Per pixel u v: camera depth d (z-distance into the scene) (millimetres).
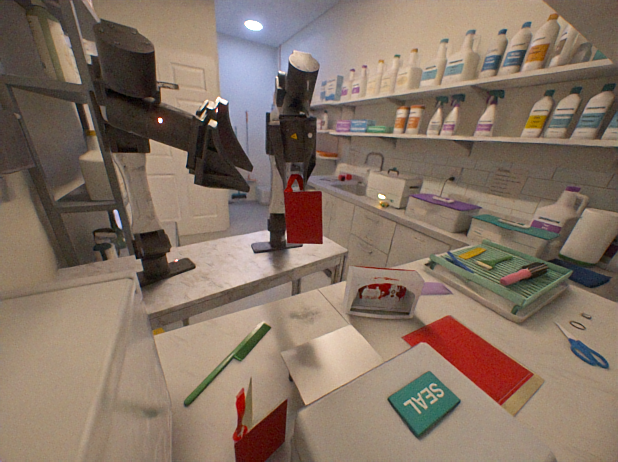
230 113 4019
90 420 125
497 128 1425
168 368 426
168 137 324
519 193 1365
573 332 590
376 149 2298
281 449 328
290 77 407
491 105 1324
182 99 2440
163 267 642
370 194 1793
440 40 1647
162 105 315
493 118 1319
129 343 199
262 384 411
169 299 574
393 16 1947
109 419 143
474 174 1563
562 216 1090
